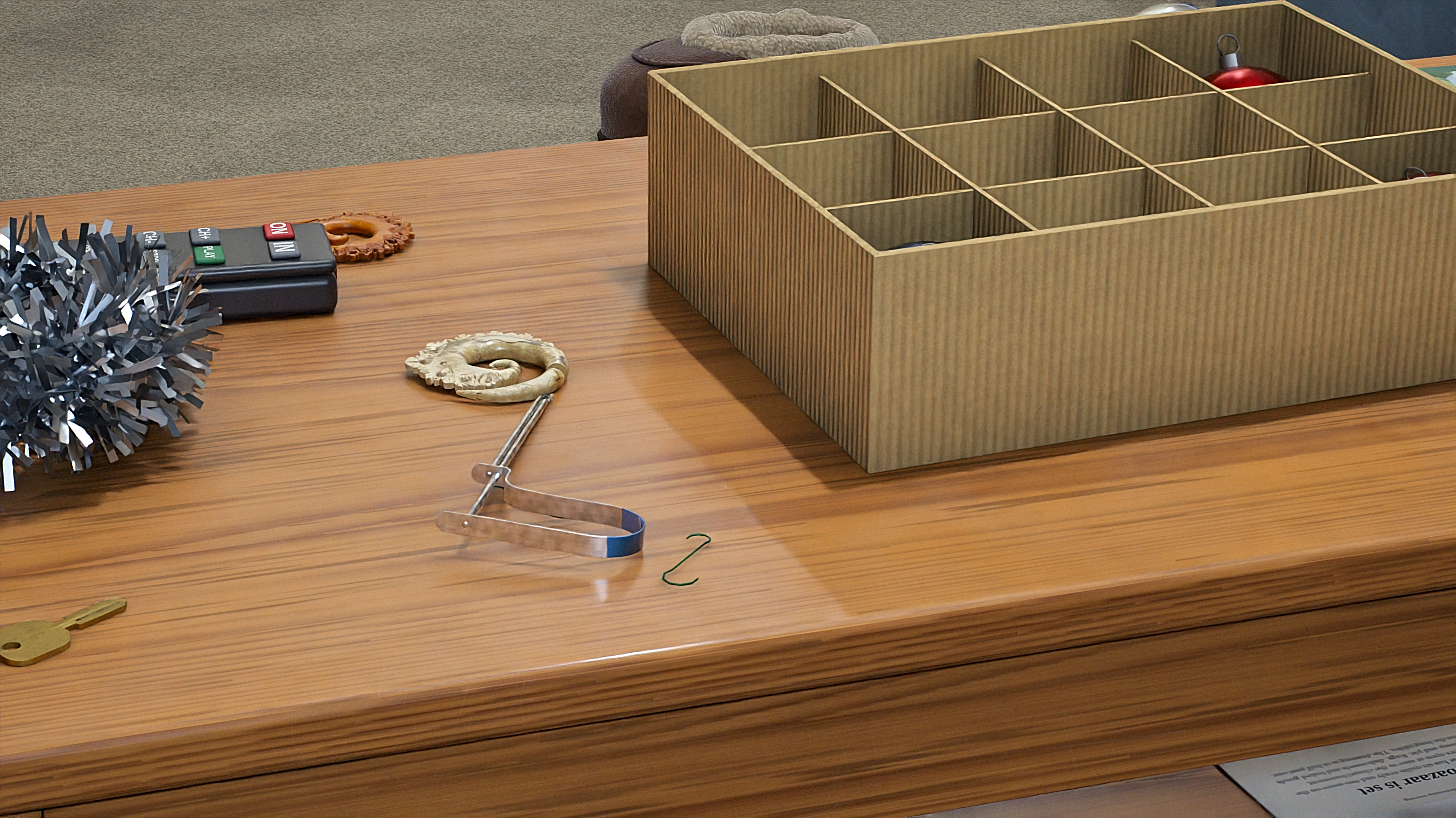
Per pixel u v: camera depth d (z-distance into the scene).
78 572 1.090
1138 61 1.404
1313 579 1.117
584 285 1.339
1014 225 1.202
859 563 1.103
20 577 1.086
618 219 1.411
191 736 0.998
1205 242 1.187
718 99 1.343
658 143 1.328
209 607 1.068
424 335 1.287
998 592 1.084
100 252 1.164
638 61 2.787
